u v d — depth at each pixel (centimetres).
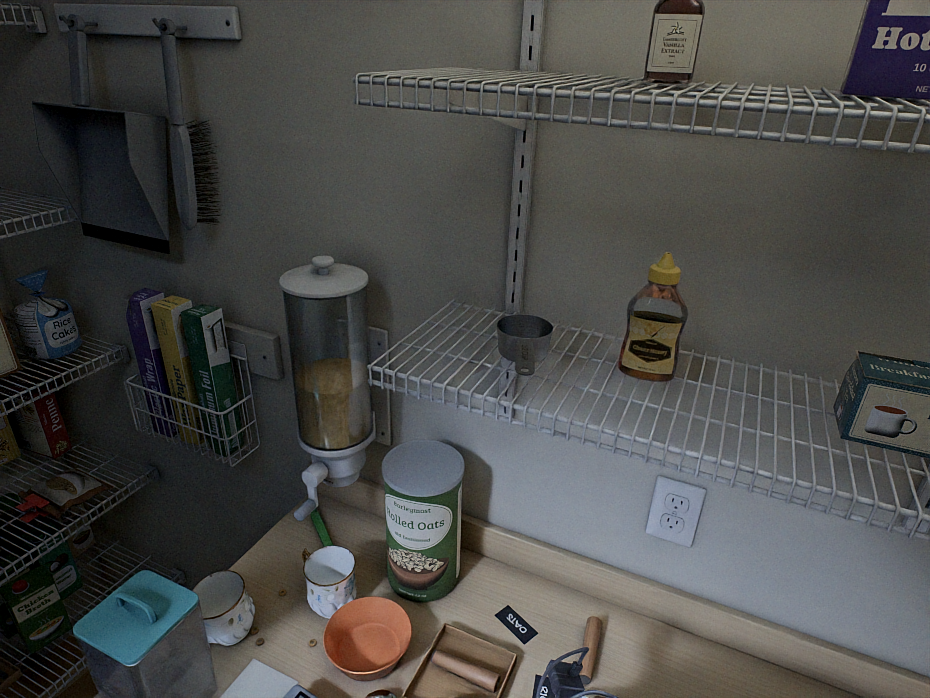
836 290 70.2
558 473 98.1
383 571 107.2
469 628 97.4
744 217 71.2
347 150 90.4
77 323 139.6
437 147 84.1
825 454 78.4
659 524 93.1
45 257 134.4
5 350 119.1
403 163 87.3
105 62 103.7
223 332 112.6
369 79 57.3
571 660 93.0
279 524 116.6
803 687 90.2
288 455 126.2
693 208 73.2
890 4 48.3
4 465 147.9
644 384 85.3
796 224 69.2
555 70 73.5
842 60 61.5
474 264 89.1
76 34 96.1
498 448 101.3
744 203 70.6
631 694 88.4
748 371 78.3
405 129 85.0
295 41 86.8
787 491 82.7
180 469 146.2
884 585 82.2
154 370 118.7
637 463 91.0
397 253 94.1
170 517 157.7
